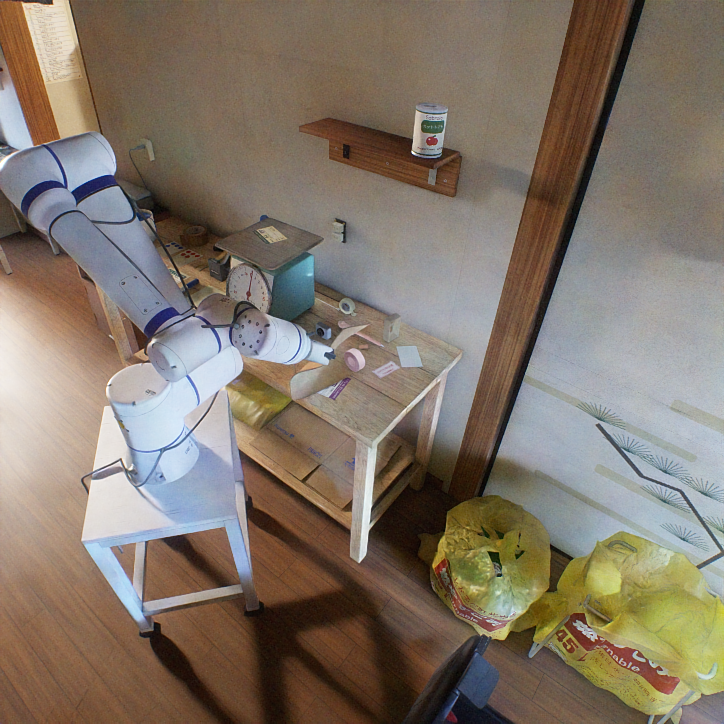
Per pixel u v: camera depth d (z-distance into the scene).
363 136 1.347
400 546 1.904
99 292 2.119
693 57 0.928
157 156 2.183
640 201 1.124
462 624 1.686
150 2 1.726
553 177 1.187
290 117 1.601
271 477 2.125
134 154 2.293
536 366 1.539
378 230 1.614
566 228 1.265
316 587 1.768
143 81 1.979
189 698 1.477
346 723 1.447
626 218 1.162
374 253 1.675
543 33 1.042
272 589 1.756
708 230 1.065
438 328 1.665
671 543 1.544
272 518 1.975
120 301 1.052
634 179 1.109
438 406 1.788
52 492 2.012
